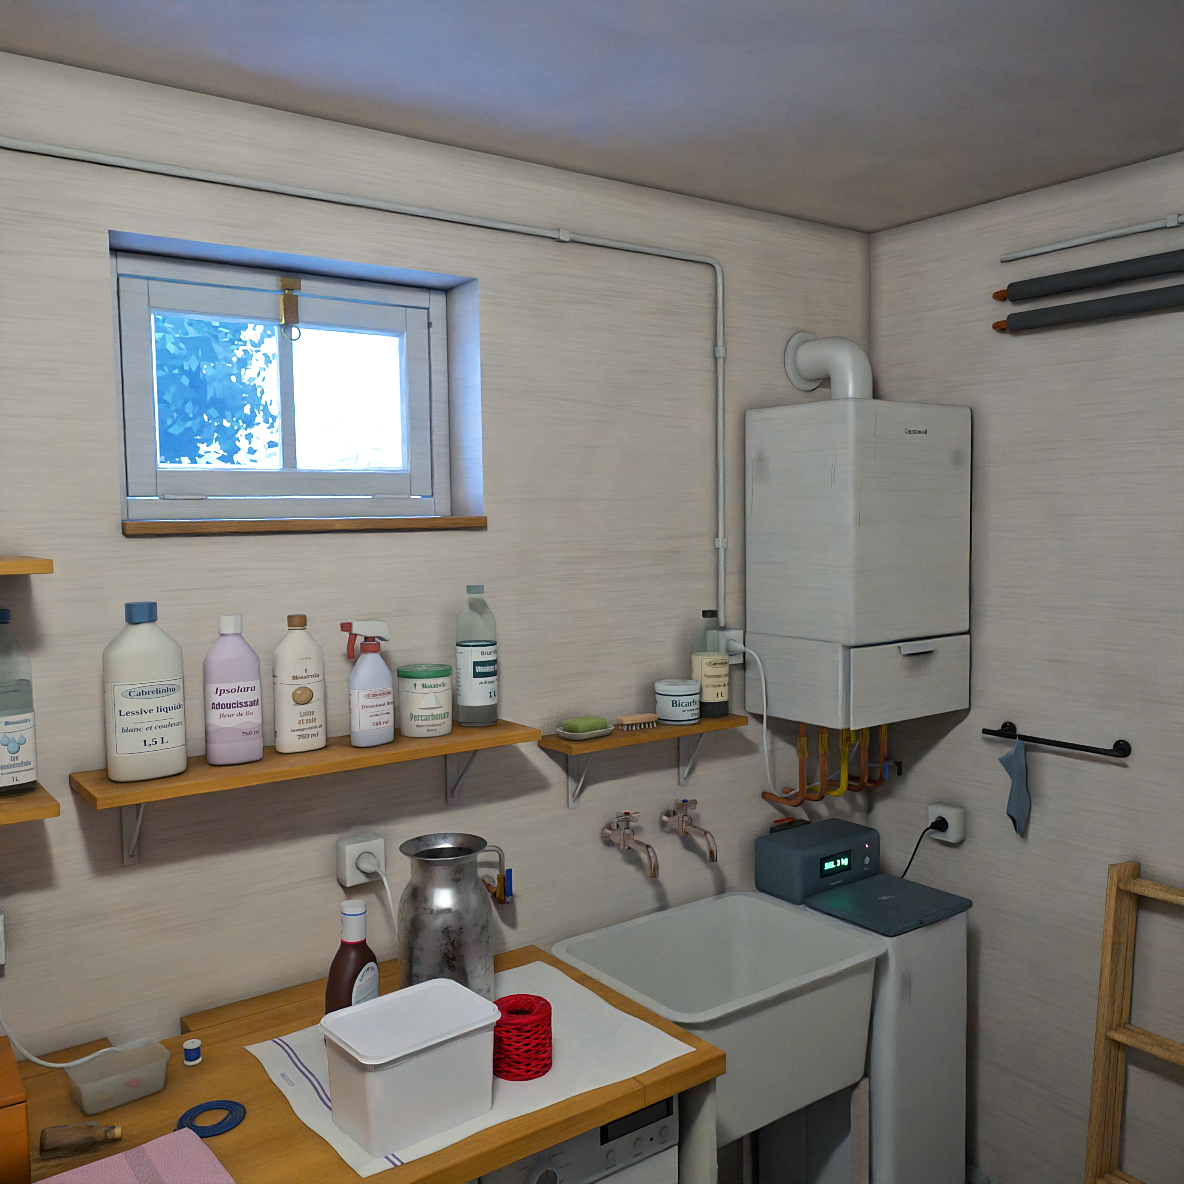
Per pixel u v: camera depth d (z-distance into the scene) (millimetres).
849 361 2631
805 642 2546
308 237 2011
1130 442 2386
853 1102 2373
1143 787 2404
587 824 2457
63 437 1786
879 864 2757
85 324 1797
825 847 2634
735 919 2657
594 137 2135
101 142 1798
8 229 1725
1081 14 1631
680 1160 1866
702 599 2627
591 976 2211
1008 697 2659
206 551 1930
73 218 1779
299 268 2113
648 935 2504
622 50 1735
